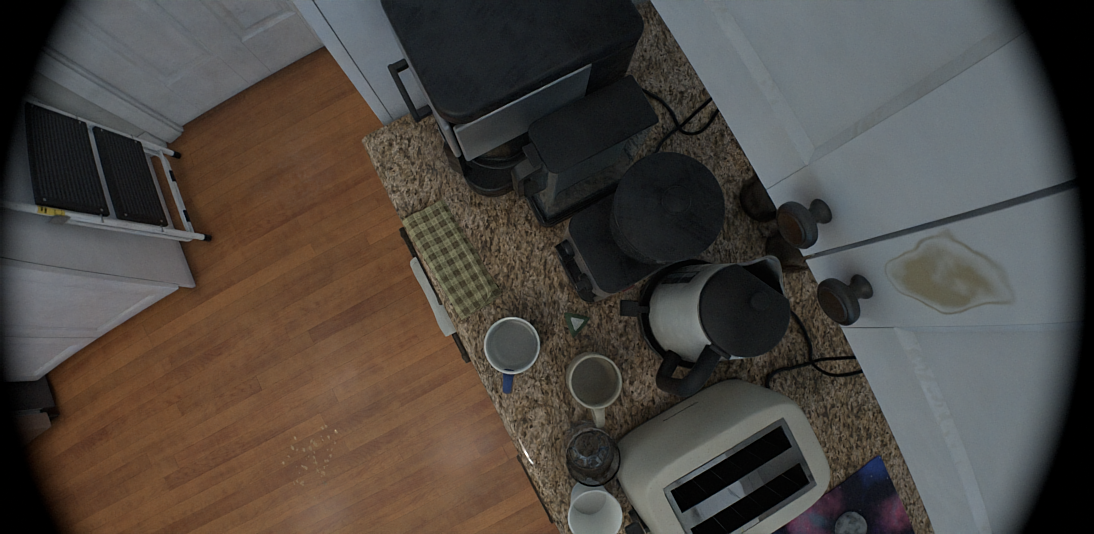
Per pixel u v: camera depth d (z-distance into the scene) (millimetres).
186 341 1680
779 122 298
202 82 1616
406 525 1624
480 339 791
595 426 721
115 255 1344
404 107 814
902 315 271
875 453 777
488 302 794
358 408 1665
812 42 246
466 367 1685
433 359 1686
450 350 1690
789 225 297
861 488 767
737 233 815
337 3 527
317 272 1713
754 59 296
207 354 1676
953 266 218
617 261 601
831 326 800
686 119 805
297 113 1776
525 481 1646
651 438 685
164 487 1621
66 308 1273
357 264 1718
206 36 1444
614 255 602
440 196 815
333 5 527
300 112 1777
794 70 270
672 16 349
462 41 484
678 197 478
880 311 289
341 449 1649
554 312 797
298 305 1700
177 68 1496
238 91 1764
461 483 1642
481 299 786
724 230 815
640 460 641
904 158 219
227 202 1737
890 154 226
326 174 1752
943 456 284
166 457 1633
